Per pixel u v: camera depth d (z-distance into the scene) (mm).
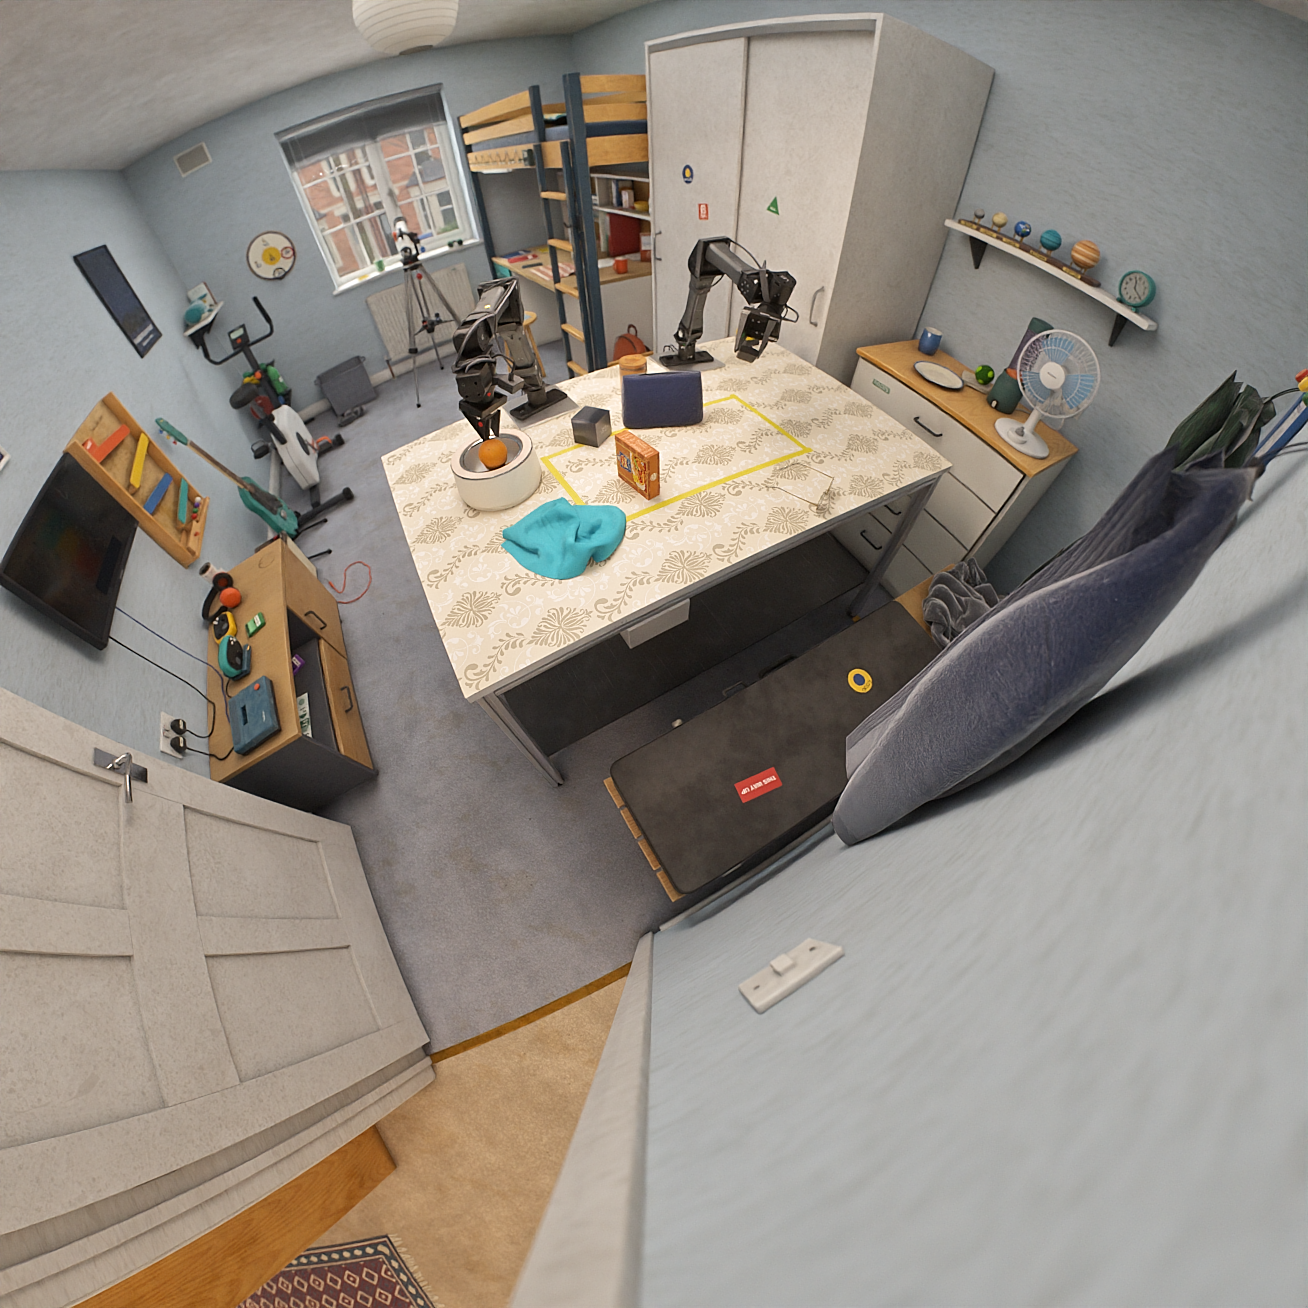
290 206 1756
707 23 976
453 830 1576
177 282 1624
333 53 906
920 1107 112
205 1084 473
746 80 800
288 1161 527
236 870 902
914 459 1132
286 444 2149
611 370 1392
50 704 625
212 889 790
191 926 666
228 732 1179
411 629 1988
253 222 1699
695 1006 407
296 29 562
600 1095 257
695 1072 253
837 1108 140
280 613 1380
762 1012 296
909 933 269
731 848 1002
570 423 1245
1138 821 159
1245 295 389
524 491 1066
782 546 1016
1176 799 142
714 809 1045
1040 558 1492
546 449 1190
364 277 2455
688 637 1619
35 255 520
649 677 1556
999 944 176
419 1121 1097
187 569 1385
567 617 925
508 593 962
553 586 963
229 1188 380
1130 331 748
